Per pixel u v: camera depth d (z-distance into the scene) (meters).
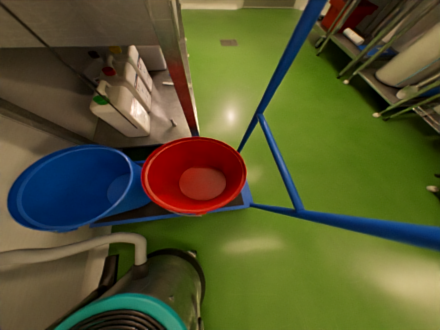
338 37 1.352
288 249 0.713
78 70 0.743
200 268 0.584
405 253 0.727
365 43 1.319
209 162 0.680
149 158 0.423
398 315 0.617
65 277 0.524
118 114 0.538
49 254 0.298
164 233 0.722
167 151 0.471
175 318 0.305
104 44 0.298
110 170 0.609
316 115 1.155
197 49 1.538
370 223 0.149
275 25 1.897
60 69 0.643
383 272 0.686
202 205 0.454
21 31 0.262
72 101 0.677
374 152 1.010
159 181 0.477
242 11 2.065
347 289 0.650
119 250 0.681
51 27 0.261
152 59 0.908
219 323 0.582
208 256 0.685
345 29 1.472
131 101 0.594
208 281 0.642
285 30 1.841
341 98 1.266
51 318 0.464
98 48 0.939
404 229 0.122
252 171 0.902
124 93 0.555
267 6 2.127
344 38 1.348
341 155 0.986
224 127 1.057
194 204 0.484
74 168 0.487
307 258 0.699
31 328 0.415
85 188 0.545
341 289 0.649
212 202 0.480
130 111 0.571
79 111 0.707
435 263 0.712
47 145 0.538
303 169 0.924
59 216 0.399
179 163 0.599
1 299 0.369
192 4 2.008
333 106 1.213
